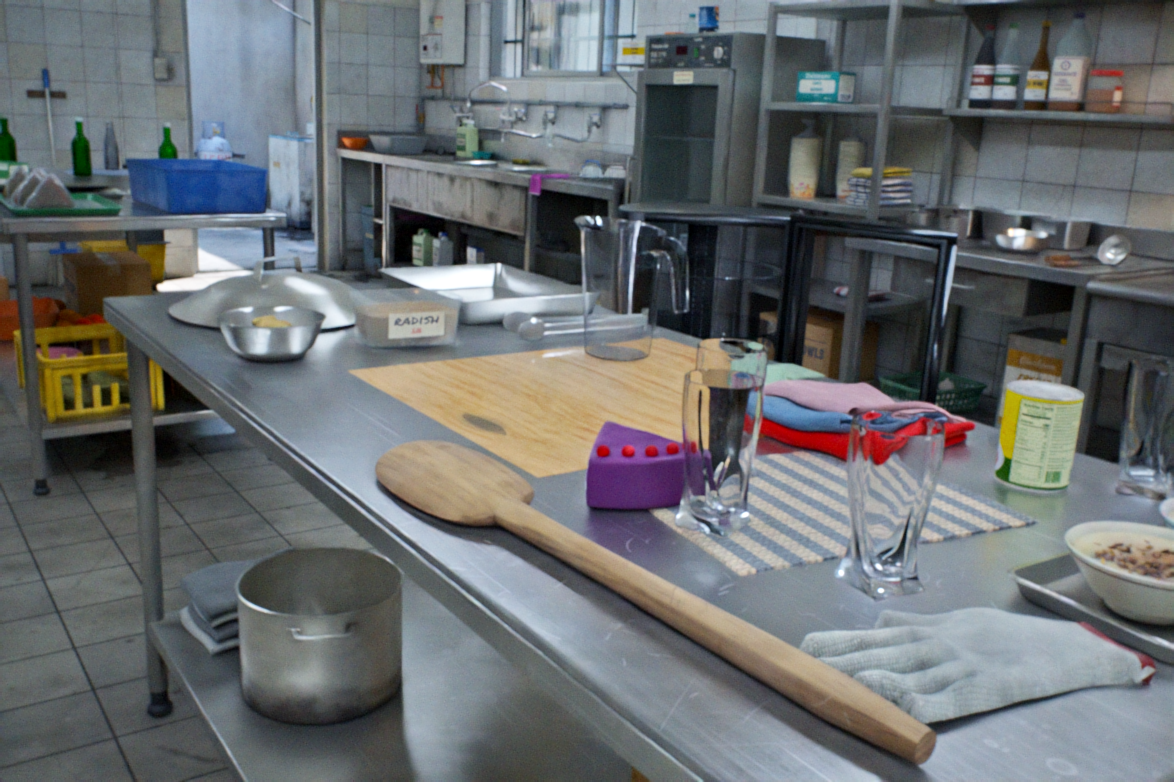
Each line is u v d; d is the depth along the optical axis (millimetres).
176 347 1589
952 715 683
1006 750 660
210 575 2045
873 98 4382
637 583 814
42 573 2708
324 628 1704
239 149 10708
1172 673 764
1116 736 681
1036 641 767
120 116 6598
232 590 1993
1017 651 741
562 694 755
